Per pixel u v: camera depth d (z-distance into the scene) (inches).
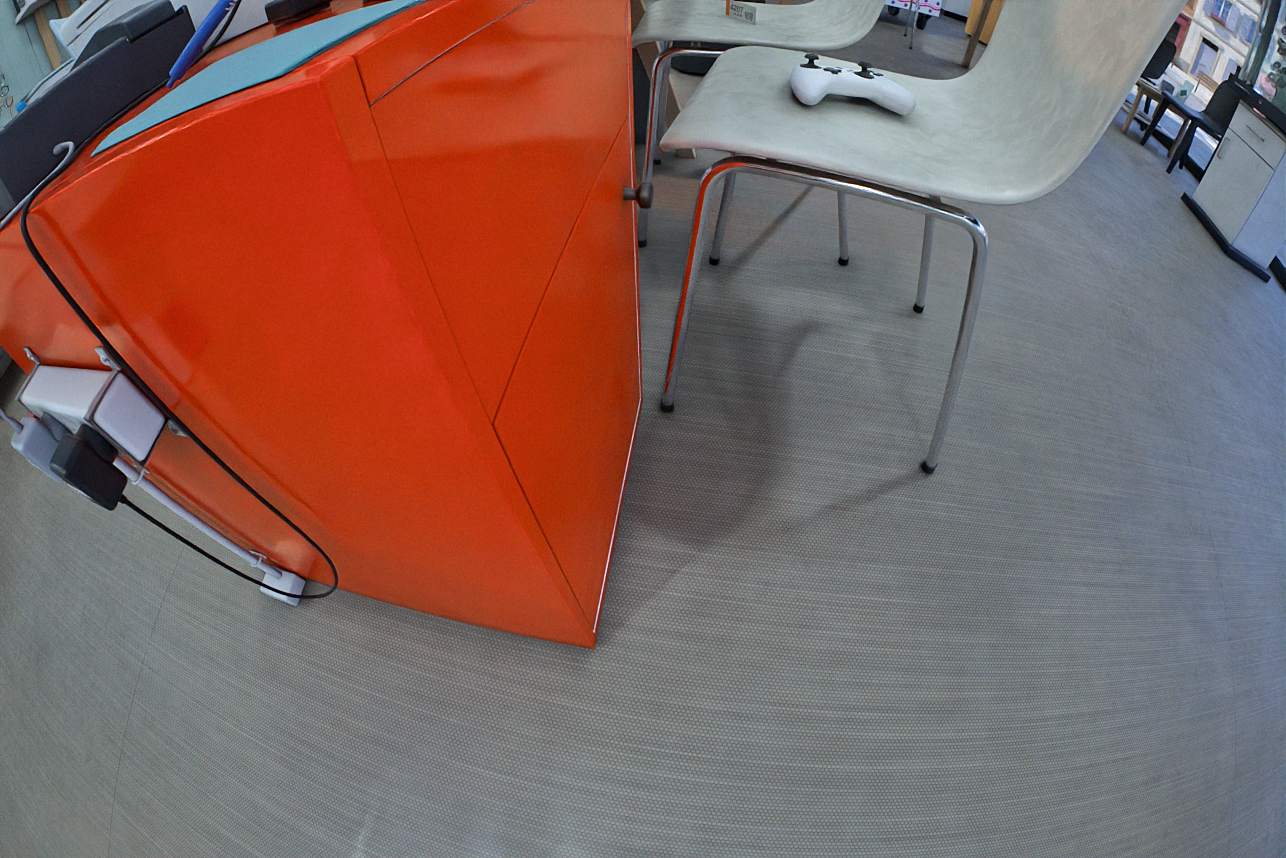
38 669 20.05
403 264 5.45
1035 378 33.84
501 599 18.23
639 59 42.80
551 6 7.68
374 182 4.53
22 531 26.61
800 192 46.41
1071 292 40.04
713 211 44.19
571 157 11.02
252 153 3.87
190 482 14.93
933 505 28.47
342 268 5.29
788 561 27.02
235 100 3.43
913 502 28.63
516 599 17.73
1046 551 26.41
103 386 7.88
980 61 20.15
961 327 20.99
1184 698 19.60
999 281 40.06
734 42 25.80
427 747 21.83
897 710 22.42
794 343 35.31
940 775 20.32
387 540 14.56
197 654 23.27
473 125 6.32
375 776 20.78
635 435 30.66
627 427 27.05
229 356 7.22
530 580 15.11
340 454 9.78
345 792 20.14
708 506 28.86
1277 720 15.75
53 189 4.20
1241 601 22.14
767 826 19.82
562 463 14.51
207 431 10.30
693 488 29.47
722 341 35.42
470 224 6.98
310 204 4.48
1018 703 21.78
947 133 18.98
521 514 11.23
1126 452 30.04
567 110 10.05
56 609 23.19
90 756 17.76
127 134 4.17
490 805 20.44
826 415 32.02
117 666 21.87
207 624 24.39
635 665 24.30
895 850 18.50
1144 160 70.87
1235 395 33.55
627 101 15.71
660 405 32.08
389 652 24.39
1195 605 22.89
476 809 20.29
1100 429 31.22
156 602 24.78
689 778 21.28
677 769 21.53
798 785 20.82
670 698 23.40
